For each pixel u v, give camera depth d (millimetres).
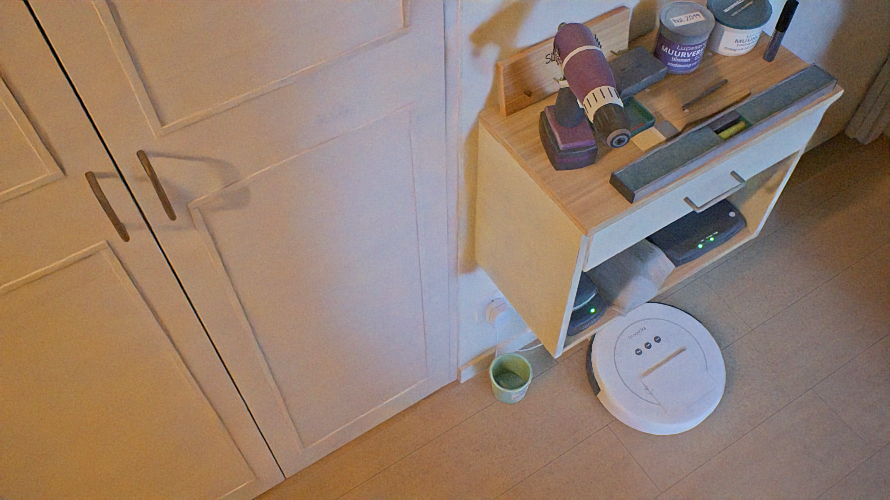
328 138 1039
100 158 860
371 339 1508
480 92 1149
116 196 910
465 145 1223
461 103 1142
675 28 1166
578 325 1355
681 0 1271
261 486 1707
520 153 1130
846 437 1810
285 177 1047
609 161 1119
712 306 2018
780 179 1380
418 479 1763
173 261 1042
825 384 1888
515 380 1898
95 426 1209
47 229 889
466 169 1272
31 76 750
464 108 1155
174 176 938
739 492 1738
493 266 1429
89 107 808
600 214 1063
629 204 1073
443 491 1746
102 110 819
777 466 1772
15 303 942
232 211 1037
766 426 1827
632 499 1731
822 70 1194
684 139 1115
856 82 2134
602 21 1162
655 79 1200
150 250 1004
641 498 1733
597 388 1814
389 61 1001
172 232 1003
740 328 1980
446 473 1770
